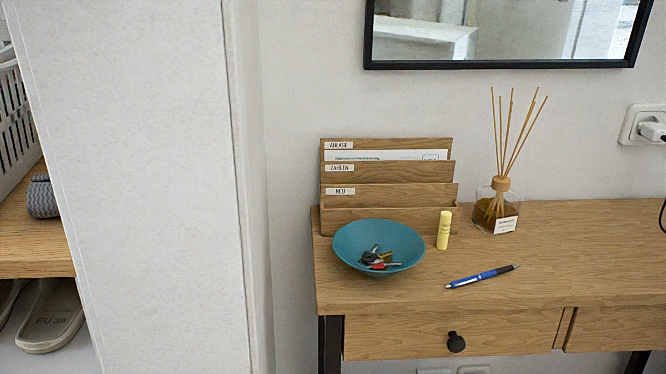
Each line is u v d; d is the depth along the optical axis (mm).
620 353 1260
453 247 876
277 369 1216
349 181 924
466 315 795
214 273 516
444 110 931
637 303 788
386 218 886
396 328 800
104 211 475
